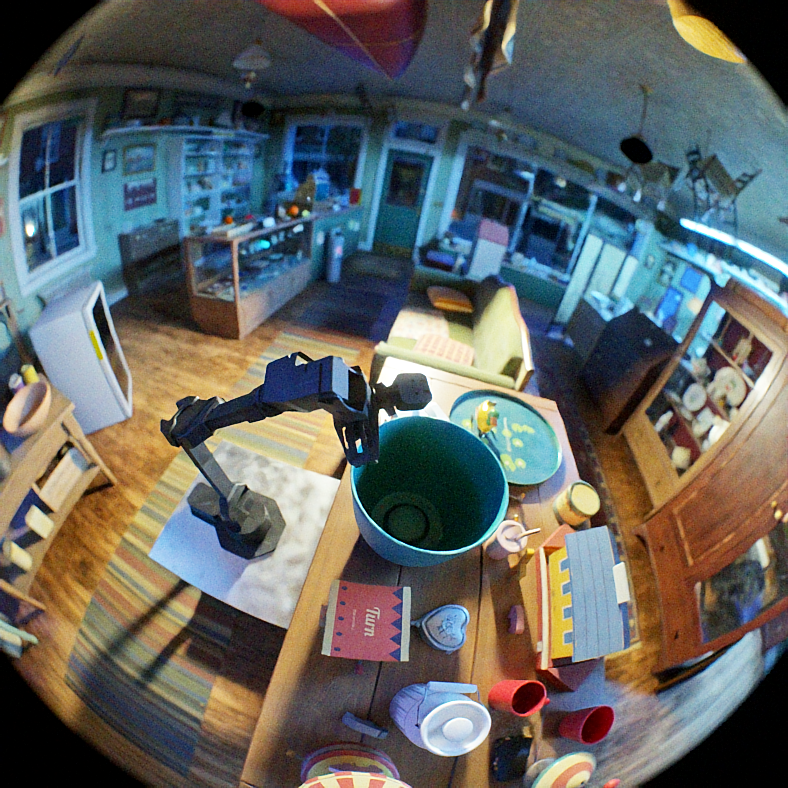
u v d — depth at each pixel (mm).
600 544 461
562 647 356
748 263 1719
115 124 1203
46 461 607
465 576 559
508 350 1438
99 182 1574
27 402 584
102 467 982
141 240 2411
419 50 1674
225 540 624
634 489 1748
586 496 679
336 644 322
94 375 1129
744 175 677
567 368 3102
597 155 3158
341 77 2669
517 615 451
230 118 3034
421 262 3752
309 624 423
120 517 964
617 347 2308
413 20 714
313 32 796
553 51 1027
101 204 1762
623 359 2186
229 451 859
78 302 960
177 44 858
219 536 627
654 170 1708
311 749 194
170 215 2934
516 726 247
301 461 1570
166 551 541
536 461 873
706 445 1171
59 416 679
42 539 494
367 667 370
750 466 637
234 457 846
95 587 613
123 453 1248
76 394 1064
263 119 3756
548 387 2671
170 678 475
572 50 893
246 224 2131
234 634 772
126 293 2694
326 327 2771
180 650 609
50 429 622
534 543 640
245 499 617
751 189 779
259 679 641
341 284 3735
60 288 1549
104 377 1189
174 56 1069
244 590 541
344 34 828
